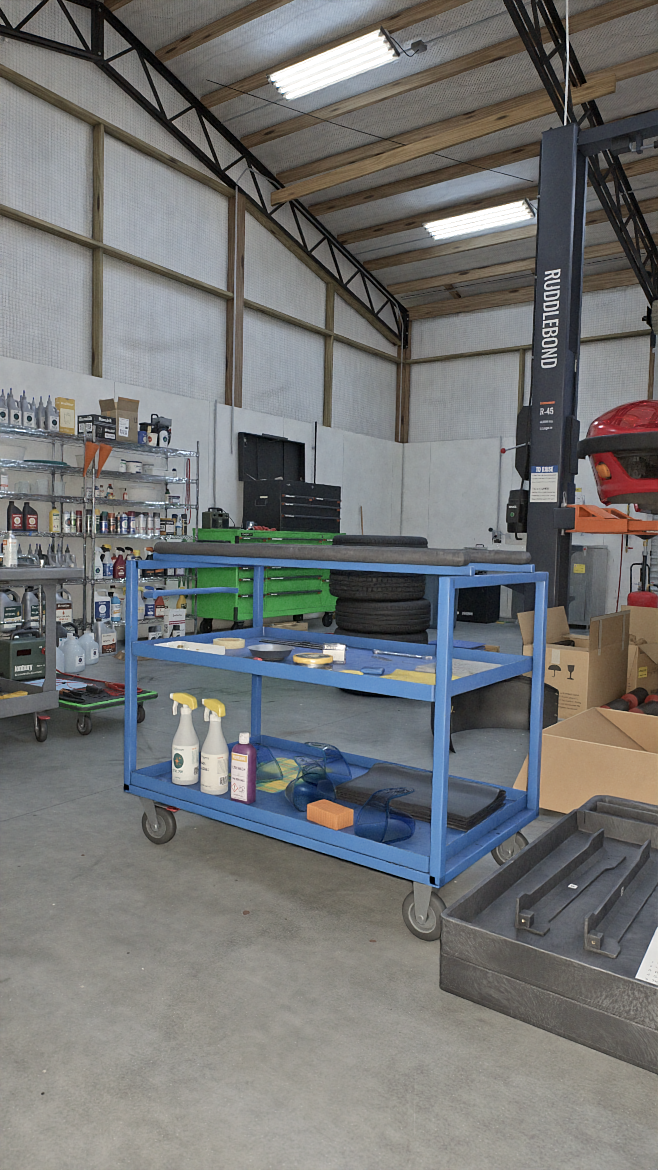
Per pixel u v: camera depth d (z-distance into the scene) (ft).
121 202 24.023
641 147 17.174
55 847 8.312
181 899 7.195
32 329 21.745
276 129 26.698
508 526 19.074
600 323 32.212
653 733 11.777
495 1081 4.865
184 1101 4.629
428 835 7.126
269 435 28.992
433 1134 4.419
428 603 17.023
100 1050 5.068
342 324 33.539
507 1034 5.333
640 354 31.392
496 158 26.321
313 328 31.419
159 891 7.345
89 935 6.512
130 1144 4.294
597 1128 4.494
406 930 6.722
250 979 5.922
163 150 25.184
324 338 32.623
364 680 6.626
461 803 7.667
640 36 21.149
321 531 28.959
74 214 22.667
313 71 23.190
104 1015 5.437
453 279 33.805
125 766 8.450
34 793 10.009
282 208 29.962
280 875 7.756
